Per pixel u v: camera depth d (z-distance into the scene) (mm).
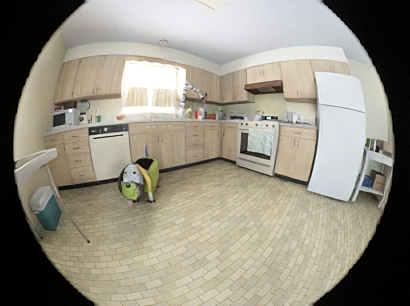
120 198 1080
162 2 488
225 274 404
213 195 1319
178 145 1930
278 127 1515
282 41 1070
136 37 1100
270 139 1568
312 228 564
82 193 931
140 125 1484
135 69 1682
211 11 745
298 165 1335
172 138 1840
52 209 297
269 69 1632
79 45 516
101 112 1479
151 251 542
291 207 939
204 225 855
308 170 1207
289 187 1347
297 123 1300
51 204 310
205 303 199
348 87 445
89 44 667
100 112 1466
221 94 2715
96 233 508
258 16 688
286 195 1175
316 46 714
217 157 2713
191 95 2212
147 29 981
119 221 744
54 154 260
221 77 2609
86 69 867
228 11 715
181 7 644
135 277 298
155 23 888
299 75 1233
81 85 910
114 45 1012
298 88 1326
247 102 2410
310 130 1146
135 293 178
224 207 1095
